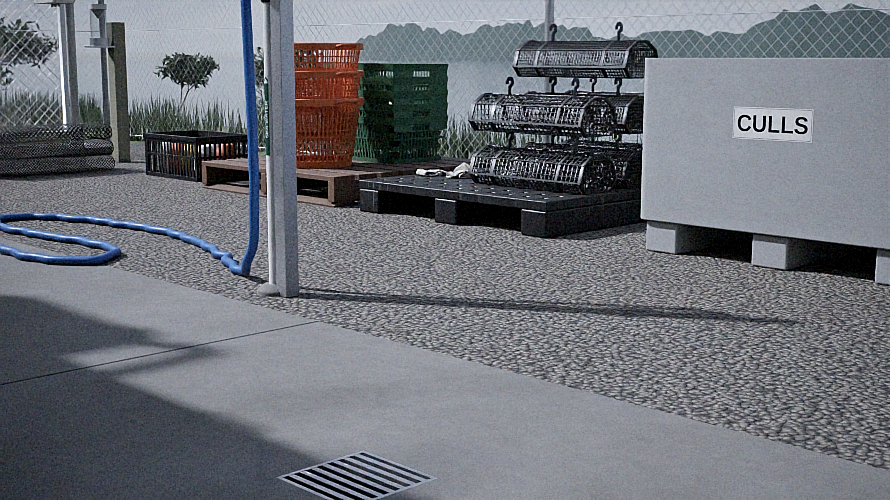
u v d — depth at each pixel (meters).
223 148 6.827
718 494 1.943
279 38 3.391
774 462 2.096
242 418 2.348
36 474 2.033
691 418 2.350
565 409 2.409
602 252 4.332
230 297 3.522
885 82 3.611
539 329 3.113
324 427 2.292
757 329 3.115
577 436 2.239
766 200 3.956
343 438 2.226
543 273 3.914
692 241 4.338
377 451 2.153
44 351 2.878
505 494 1.942
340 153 6.028
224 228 4.926
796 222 3.885
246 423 2.316
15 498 1.923
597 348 2.912
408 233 4.792
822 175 3.798
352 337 3.023
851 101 3.698
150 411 2.394
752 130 3.963
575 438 2.227
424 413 2.382
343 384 2.591
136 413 2.380
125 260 4.156
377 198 5.369
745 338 3.016
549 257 4.224
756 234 4.023
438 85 6.365
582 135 4.826
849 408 2.418
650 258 4.205
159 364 2.758
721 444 2.193
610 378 2.641
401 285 3.708
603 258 4.204
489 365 2.751
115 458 2.114
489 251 4.353
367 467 2.071
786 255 3.950
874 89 3.639
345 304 3.424
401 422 2.323
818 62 3.763
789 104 3.854
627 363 2.770
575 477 2.021
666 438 2.227
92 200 5.874
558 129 4.894
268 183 3.521
